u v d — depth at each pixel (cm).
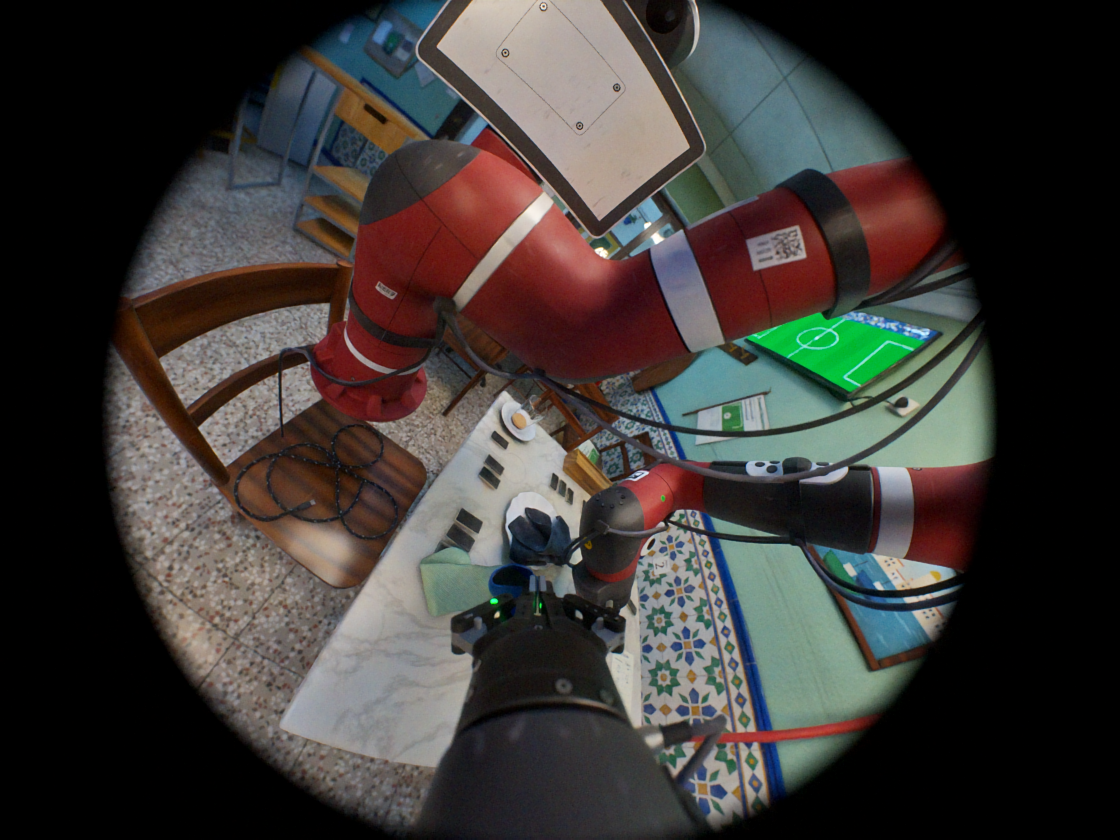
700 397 147.0
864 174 5.7
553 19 8.0
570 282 16.7
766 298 11.7
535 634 9.0
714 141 106.2
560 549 41.8
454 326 17.8
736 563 67.2
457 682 21.1
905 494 9.8
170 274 40.3
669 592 77.2
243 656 28.3
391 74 109.1
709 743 5.1
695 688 46.6
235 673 24.8
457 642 11.8
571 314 18.1
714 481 26.5
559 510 56.2
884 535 10.5
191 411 17.3
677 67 75.1
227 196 64.5
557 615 13.4
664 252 14.8
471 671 23.0
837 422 67.1
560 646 8.3
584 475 66.4
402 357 29.1
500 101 12.7
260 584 40.7
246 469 30.0
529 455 59.0
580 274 16.8
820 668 30.1
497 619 15.7
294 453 39.2
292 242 95.5
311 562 32.5
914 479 9.7
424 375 44.5
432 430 123.7
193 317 14.0
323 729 10.1
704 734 5.2
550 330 18.9
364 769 29.3
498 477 47.3
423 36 7.9
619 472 155.8
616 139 15.3
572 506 61.1
